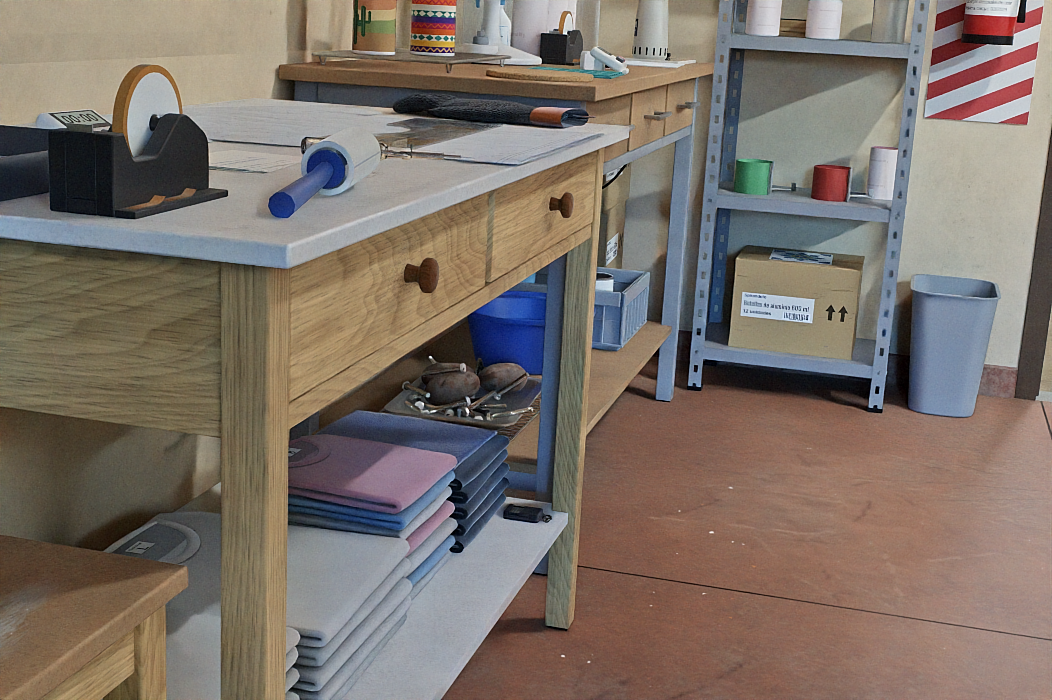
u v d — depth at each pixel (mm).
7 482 1756
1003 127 3663
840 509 2868
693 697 2051
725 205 3579
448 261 1439
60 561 1034
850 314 3591
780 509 2850
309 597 1568
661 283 3999
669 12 3830
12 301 1099
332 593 1582
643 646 2206
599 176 2084
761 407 3580
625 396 3614
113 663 985
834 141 3786
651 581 2458
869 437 3373
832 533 2732
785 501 2898
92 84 1836
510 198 1637
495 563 1987
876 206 3522
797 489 2975
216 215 1092
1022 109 3637
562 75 2281
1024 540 2750
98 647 928
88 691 957
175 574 1024
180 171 1146
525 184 1694
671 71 2874
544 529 2124
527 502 2235
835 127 3777
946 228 3756
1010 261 3731
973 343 3513
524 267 1741
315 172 1178
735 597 2409
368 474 1842
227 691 1116
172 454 2158
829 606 2393
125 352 1081
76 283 1079
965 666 2197
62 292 1084
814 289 3602
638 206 3969
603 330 3236
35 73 1716
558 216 1874
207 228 1032
